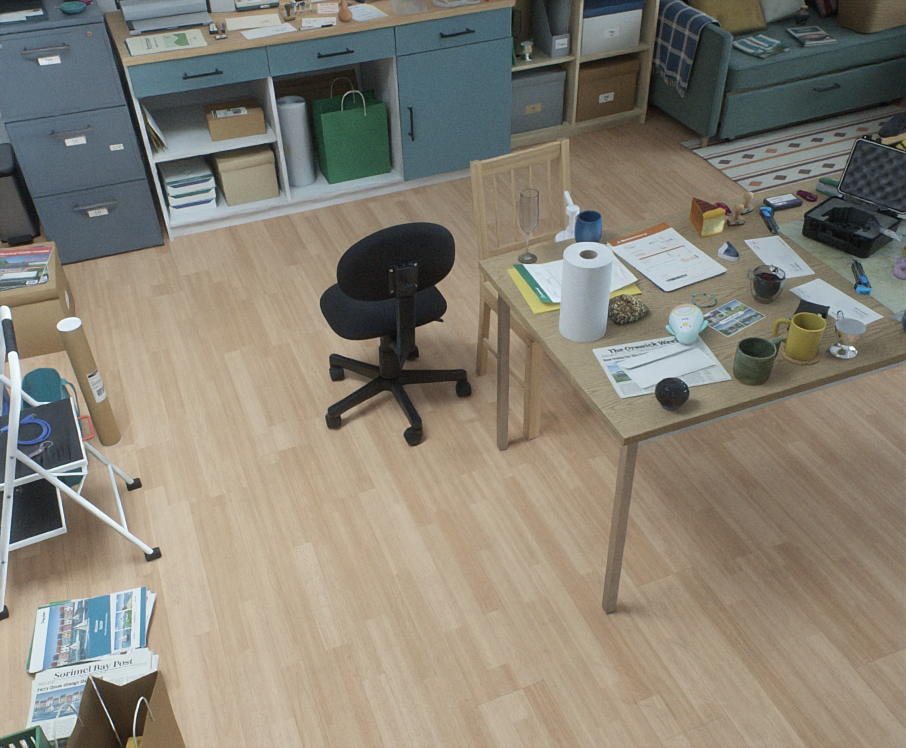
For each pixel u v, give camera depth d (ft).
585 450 10.324
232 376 11.557
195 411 11.054
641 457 10.213
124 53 12.474
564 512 9.610
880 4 15.638
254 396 11.238
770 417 10.667
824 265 8.683
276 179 14.432
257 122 13.881
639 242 9.067
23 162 12.639
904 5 15.901
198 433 10.746
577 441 10.442
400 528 9.505
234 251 13.914
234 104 14.080
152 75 12.631
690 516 9.523
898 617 8.530
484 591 8.854
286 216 14.711
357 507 9.753
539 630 8.497
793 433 10.449
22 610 8.884
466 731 7.756
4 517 8.171
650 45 16.143
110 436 10.539
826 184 9.748
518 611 8.665
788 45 15.784
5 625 8.759
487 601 8.763
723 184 15.078
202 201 14.243
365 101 14.902
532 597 8.784
